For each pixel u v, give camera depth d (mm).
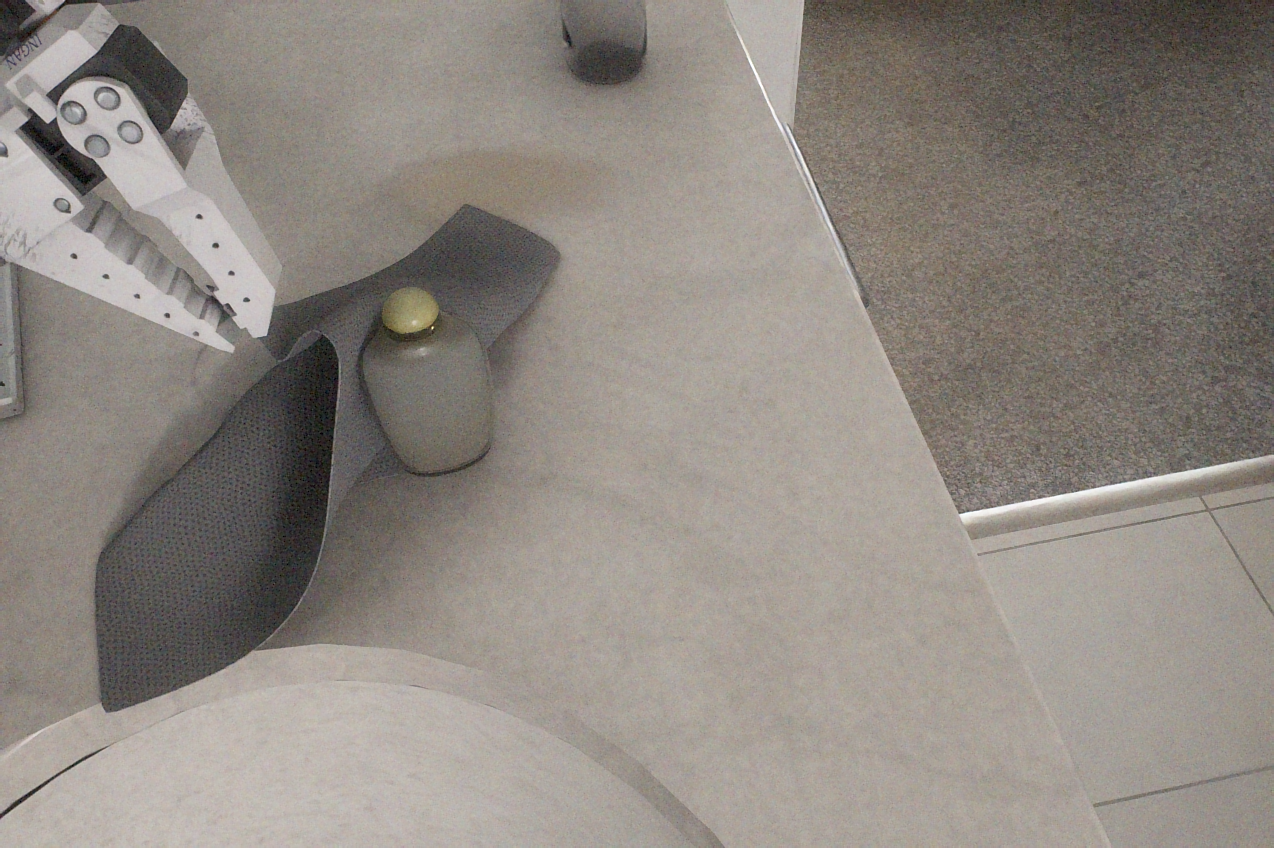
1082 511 1437
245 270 361
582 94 564
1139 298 1658
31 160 326
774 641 381
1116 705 1283
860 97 1960
